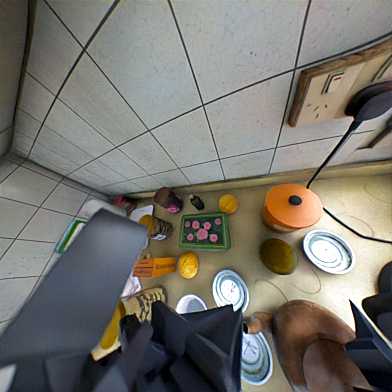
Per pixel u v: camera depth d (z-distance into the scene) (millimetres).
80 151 348
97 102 205
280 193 241
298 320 154
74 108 218
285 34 110
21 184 406
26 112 229
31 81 172
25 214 410
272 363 187
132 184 533
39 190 455
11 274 359
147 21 113
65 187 543
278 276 251
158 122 235
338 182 289
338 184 287
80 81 173
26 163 422
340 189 279
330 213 261
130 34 124
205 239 308
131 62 150
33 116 238
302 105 151
